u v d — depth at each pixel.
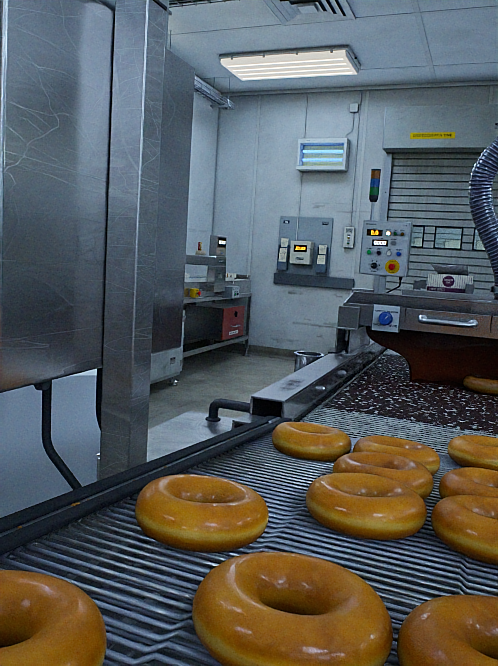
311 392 0.964
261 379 5.534
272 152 6.581
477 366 1.221
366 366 1.406
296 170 6.496
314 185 6.436
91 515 0.402
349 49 5.020
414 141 5.689
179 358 5.014
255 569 0.282
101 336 0.643
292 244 6.440
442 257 5.951
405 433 0.861
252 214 6.739
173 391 4.837
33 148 0.518
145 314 0.647
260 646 0.227
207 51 5.361
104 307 0.643
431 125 5.616
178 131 0.751
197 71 5.973
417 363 1.262
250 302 6.697
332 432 0.656
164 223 0.743
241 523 0.358
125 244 0.622
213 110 6.646
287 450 0.622
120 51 0.603
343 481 0.457
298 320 6.653
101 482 0.453
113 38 0.606
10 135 0.492
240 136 6.706
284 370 6.052
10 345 0.518
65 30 0.539
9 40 0.479
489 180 1.202
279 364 6.378
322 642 0.227
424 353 1.255
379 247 3.701
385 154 6.121
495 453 0.638
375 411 0.984
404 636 0.244
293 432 0.626
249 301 6.701
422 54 5.081
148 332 0.657
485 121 5.435
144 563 0.337
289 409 0.855
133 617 0.278
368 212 6.244
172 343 0.796
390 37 4.749
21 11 0.487
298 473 0.566
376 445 0.595
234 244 6.860
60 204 0.559
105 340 0.643
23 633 0.230
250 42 5.067
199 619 0.249
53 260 0.558
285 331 6.724
